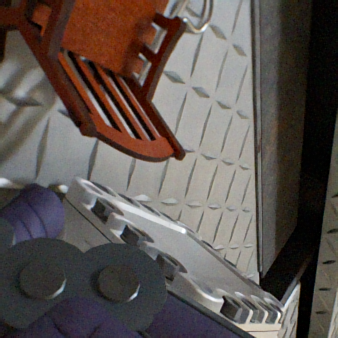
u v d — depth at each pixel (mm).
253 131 492
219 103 411
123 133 210
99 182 319
